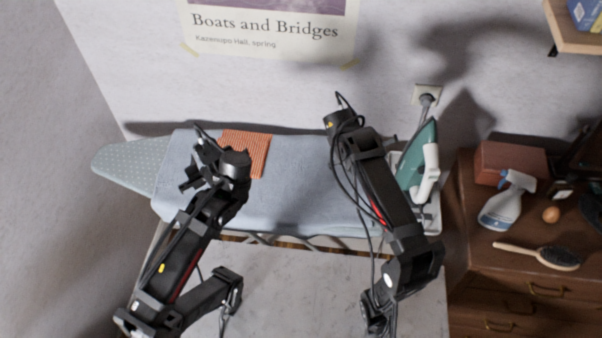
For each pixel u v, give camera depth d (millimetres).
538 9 1030
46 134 1234
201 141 829
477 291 1325
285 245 2177
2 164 1084
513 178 1060
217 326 1075
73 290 1448
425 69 1219
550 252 1164
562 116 1287
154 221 2047
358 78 1280
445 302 1101
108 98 1513
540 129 1342
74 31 1289
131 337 777
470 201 1289
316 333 1060
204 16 1179
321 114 1426
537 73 1177
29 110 1158
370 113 1391
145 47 1300
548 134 1355
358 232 1229
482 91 1254
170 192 1314
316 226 1234
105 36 1287
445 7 1060
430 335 1053
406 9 1079
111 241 1665
